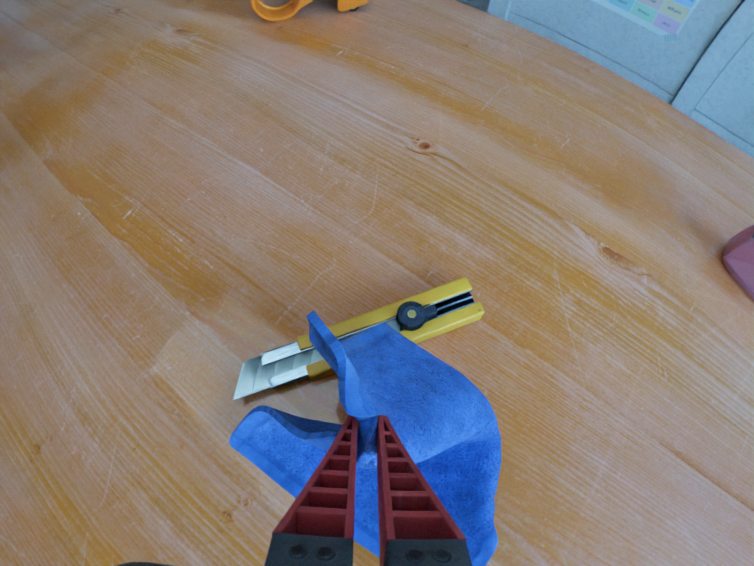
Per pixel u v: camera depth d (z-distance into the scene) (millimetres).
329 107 431
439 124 419
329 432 180
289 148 401
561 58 495
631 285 333
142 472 259
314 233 353
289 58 477
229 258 341
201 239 350
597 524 244
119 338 306
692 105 703
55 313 315
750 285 320
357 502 252
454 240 351
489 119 425
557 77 471
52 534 233
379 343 258
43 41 548
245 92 445
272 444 266
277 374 285
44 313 315
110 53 508
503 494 257
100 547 232
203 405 284
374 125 417
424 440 196
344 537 96
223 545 240
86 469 257
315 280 332
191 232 354
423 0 559
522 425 279
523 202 372
